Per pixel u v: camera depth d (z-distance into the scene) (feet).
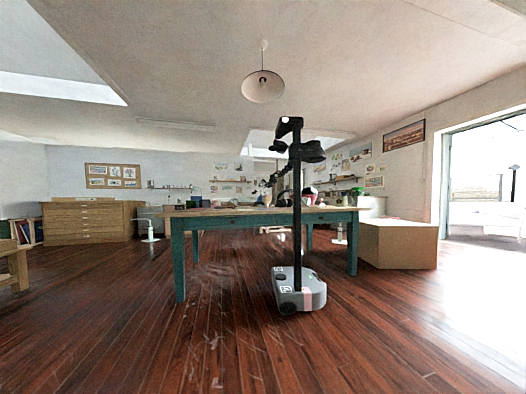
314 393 1.626
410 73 5.435
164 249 6.540
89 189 9.526
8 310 2.934
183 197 10.833
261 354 2.043
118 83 5.742
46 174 8.967
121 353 2.079
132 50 4.495
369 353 2.039
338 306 2.942
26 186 8.021
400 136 8.680
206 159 11.088
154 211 9.076
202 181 11.089
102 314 2.802
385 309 2.848
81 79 6.642
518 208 6.861
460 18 3.514
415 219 8.211
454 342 2.182
